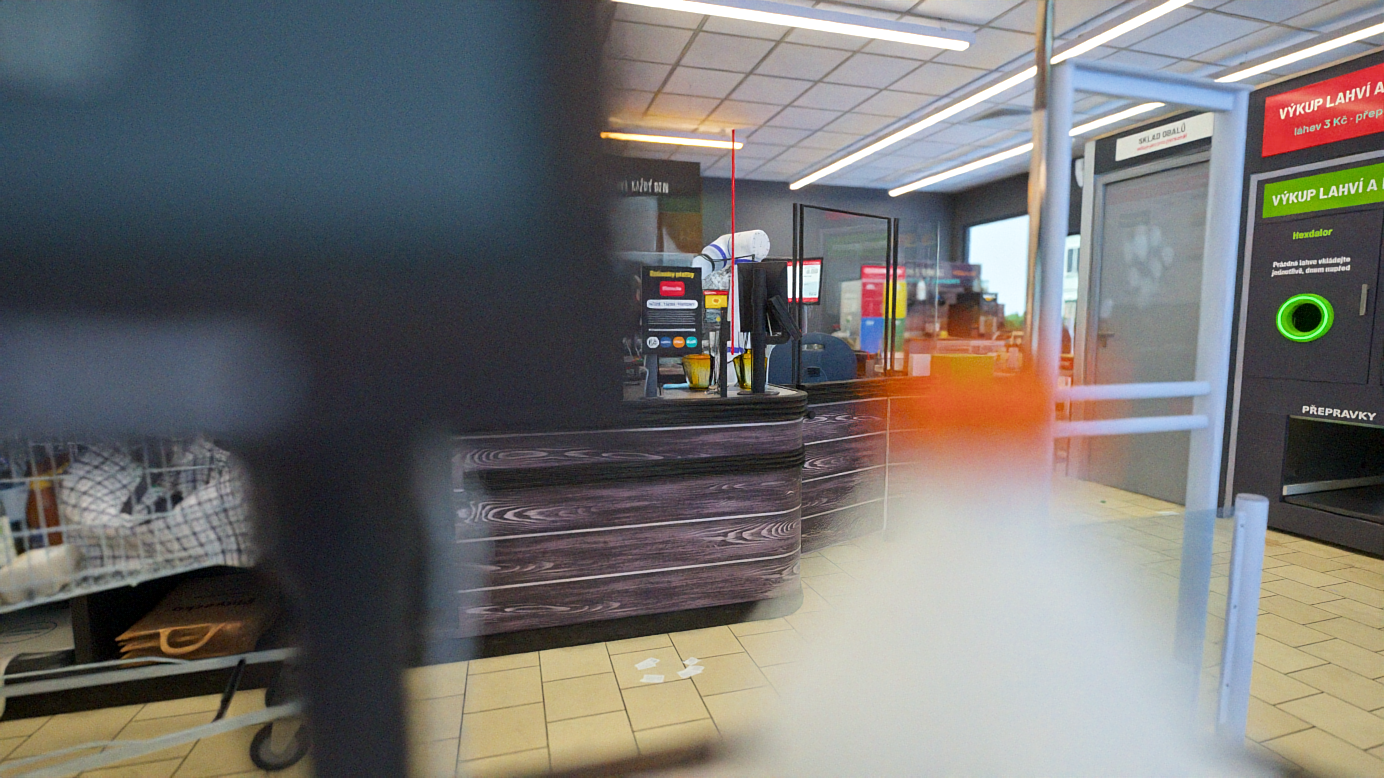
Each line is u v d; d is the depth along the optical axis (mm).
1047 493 116
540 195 136
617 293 133
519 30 140
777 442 2311
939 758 107
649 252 136
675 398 2253
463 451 121
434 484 1995
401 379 120
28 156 115
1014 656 106
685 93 5457
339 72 130
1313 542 3147
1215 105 1421
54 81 118
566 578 2141
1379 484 3504
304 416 116
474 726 1725
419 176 131
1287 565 2848
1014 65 4856
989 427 113
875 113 5977
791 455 2341
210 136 123
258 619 1913
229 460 112
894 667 116
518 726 1725
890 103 5705
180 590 2103
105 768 1547
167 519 1359
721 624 2303
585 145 135
